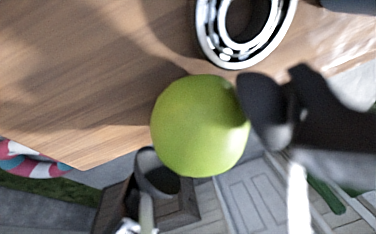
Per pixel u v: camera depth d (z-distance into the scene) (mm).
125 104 104
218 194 1655
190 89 65
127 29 73
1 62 70
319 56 113
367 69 1213
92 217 1879
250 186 1723
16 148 823
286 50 102
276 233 1337
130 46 79
